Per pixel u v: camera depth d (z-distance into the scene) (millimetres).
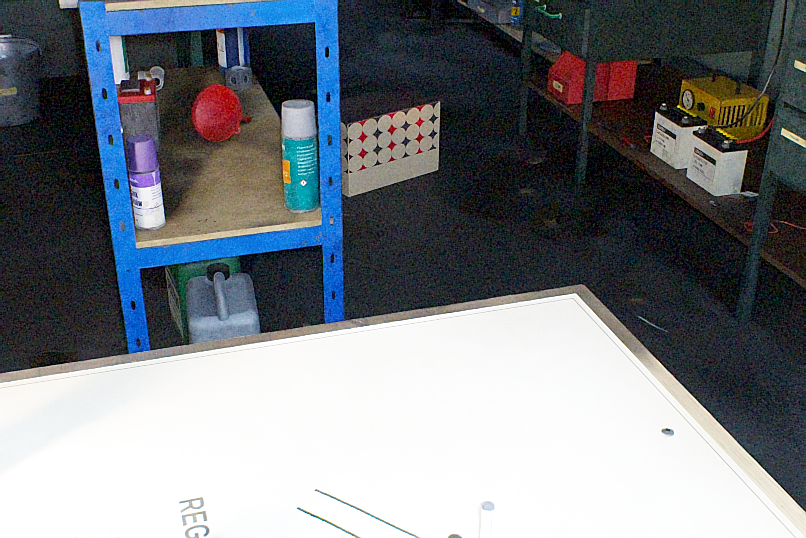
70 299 2374
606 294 2428
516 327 758
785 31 2943
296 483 596
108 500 580
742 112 2819
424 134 3023
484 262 2569
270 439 633
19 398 669
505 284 2467
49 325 2268
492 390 684
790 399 2045
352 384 689
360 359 717
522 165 3163
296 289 2431
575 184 3032
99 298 2380
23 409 658
